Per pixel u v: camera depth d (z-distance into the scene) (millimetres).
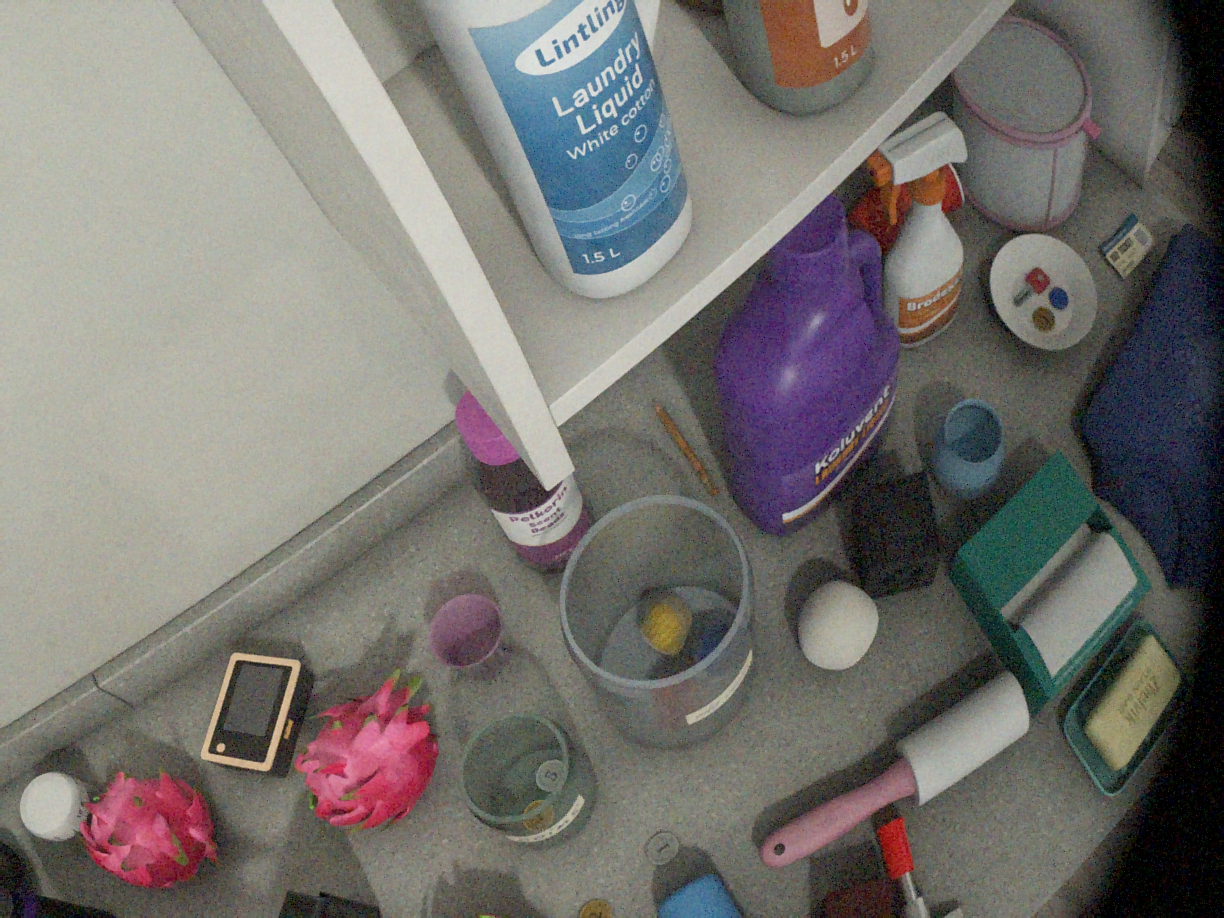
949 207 654
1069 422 527
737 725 618
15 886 878
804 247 486
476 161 541
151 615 895
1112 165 562
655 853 604
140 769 905
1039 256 588
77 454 748
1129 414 464
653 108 376
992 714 449
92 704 924
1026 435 553
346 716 733
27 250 630
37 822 858
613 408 822
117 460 763
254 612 903
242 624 909
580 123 366
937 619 549
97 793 894
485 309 386
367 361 774
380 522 874
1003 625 476
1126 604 402
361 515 859
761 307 547
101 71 569
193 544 850
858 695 566
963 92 599
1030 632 452
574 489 716
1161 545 419
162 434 760
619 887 607
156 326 695
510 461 671
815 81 399
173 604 894
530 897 644
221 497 823
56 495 768
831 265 484
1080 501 463
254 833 806
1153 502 436
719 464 734
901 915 440
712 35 483
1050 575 472
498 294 488
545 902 635
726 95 459
